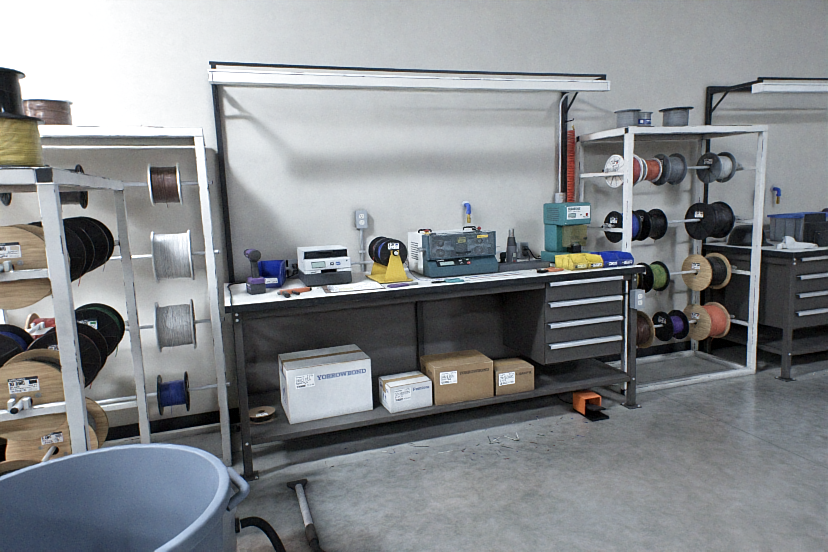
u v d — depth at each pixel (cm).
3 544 122.8
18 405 157.1
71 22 307.1
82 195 283.6
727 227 405.2
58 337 158.3
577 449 306.7
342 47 353.0
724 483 269.0
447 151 383.4
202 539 101.9
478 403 326.1
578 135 414.2
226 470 121.3
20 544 125.5
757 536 229.5
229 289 314.4
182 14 323.0
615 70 417.3
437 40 371.8
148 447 134.8
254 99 340.3
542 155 406.9
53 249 155.3
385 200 373.7
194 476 131.1
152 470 135.2
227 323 351.2
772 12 455.7
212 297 289.2
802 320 400.0
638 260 445.1
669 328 405.6
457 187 389.0
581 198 411.2
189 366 347.2
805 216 411.5
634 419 343.1
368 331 371.8
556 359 339.7
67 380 160.3
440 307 386.2
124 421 339.5
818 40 474.1
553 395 386.3
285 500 266.9
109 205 322.9
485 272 339.3
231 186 342.1
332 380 309.2
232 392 357.4
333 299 287.8
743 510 247.2
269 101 343.1
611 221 389.5
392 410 313.2
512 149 398.7
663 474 278.3
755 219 401.4
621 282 347.9
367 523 245.7
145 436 278.8
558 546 225.8
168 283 337.6
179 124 329.1
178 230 335.8
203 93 331.1
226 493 112.4
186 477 132.5
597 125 418.3
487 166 394.2
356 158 364.2
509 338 379.2
